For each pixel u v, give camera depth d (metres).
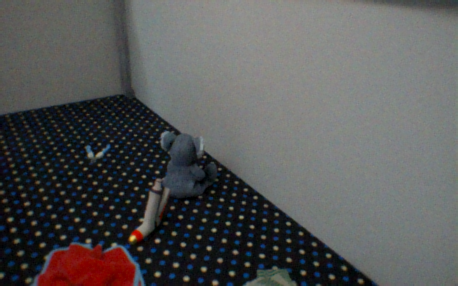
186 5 1.202
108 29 1.655
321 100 0.837
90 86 1.716
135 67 1.705
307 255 0.913
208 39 1.149
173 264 0.858
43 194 1.064
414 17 0.622
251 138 1.099
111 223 0.971
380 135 0.735
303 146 0.925
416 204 0.710
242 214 1.041
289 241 0.954
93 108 1.649
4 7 1.376
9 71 1.478
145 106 1.710
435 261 0.709
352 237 0.869
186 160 1.050
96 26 1.616
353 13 0.714
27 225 0.944
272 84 0.959
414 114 0.666
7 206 1.006
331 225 0.917
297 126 0.924
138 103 1.737
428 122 0.649
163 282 0.810
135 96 1.804
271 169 1.058
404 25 0.639
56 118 1.530
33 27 1.464
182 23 1.253
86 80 1.692
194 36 1.212
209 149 1.330
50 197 1.053
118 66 1.761
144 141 1.398
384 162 0.744
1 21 1.389
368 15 0.689
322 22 0.779
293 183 0.995
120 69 1.766
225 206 1.069
